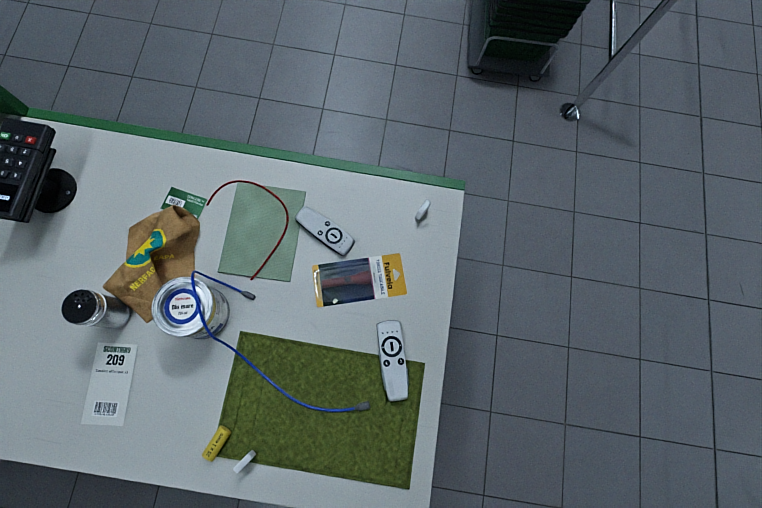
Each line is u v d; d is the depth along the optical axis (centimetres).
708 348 181.6
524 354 177.6
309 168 97.0
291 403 83.9
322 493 80.6
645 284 187.4
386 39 213.2
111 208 92.6
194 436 82.1
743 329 184.3
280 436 82.3
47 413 82.0
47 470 159.2
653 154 203.6
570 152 201.9
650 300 185.7
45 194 90.5
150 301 84.9
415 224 94.7
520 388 174.1
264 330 87.6
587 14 222.4
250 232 92.2
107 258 89.9
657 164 202.4
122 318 84.2
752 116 211.3
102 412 82.4
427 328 89.2
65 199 91.8
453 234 94.6
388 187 96.7
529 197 195.3
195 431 82.3
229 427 82.3
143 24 209.0
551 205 194.8
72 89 198.6
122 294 83.5
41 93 197.4
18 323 85.8
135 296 84.0
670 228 194.7
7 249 89.4
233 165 96.3
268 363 85.6
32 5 209.0
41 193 89.8
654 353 180.1
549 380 175.4
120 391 83.4
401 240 93.7
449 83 208.4
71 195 92.1
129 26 208.4
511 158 199.9
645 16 223.8
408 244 93.5
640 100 210.9
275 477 80.9
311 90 204.1
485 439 168.7
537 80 209.0
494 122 204.1
